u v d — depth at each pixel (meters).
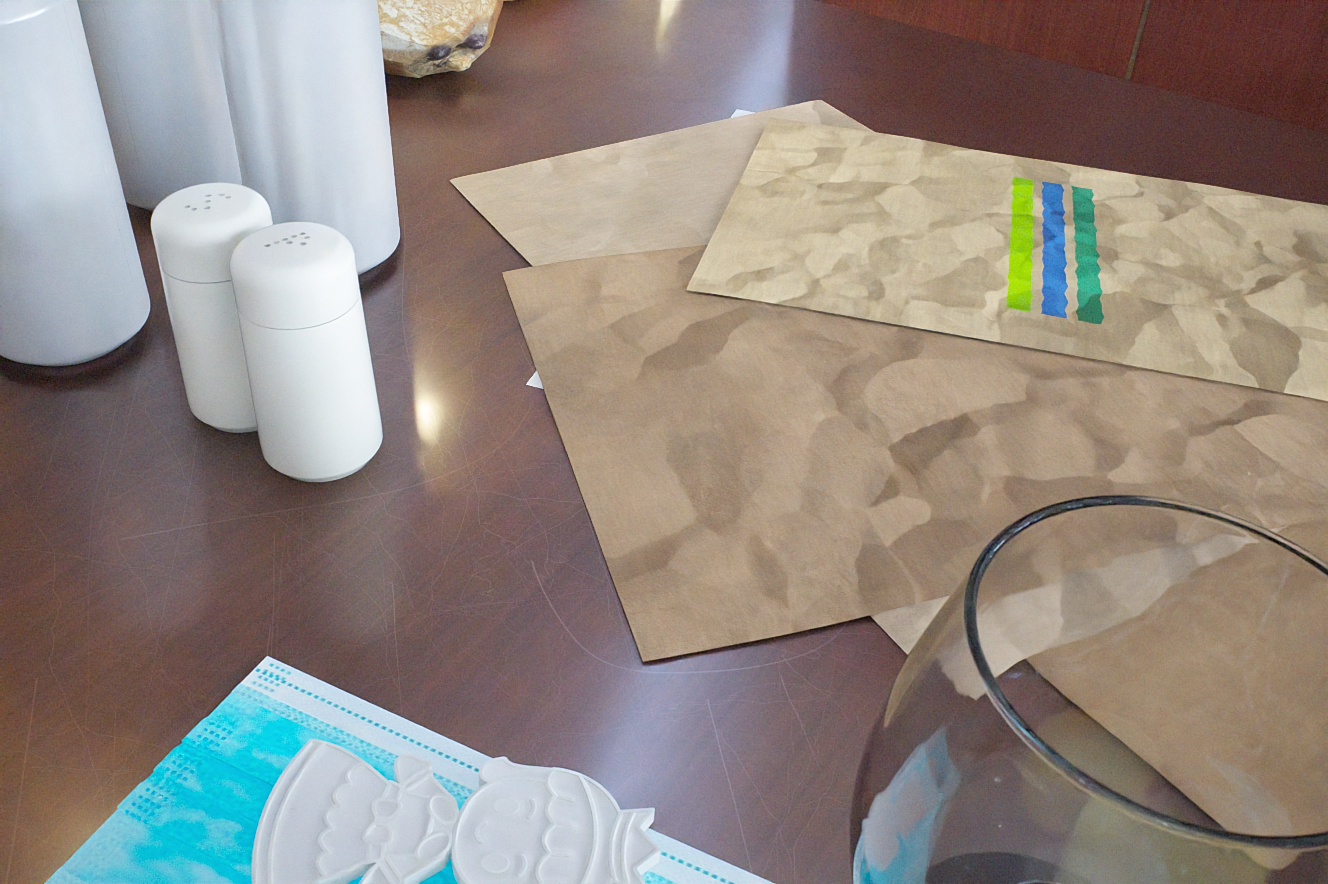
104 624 0.378
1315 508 0.435
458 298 0.535
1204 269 0.575
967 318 0.526
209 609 0.385
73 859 0.313
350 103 0.490
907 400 0.479
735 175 0.636
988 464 0.449
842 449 0.453
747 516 0.425
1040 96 0.743
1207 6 1.125
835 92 0.734
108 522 0.415
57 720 0.348
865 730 0.357
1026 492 0.438
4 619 0.378
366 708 0.356
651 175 0.634
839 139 0.673
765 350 0.503
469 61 0.719
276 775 0.334
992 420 0.471
